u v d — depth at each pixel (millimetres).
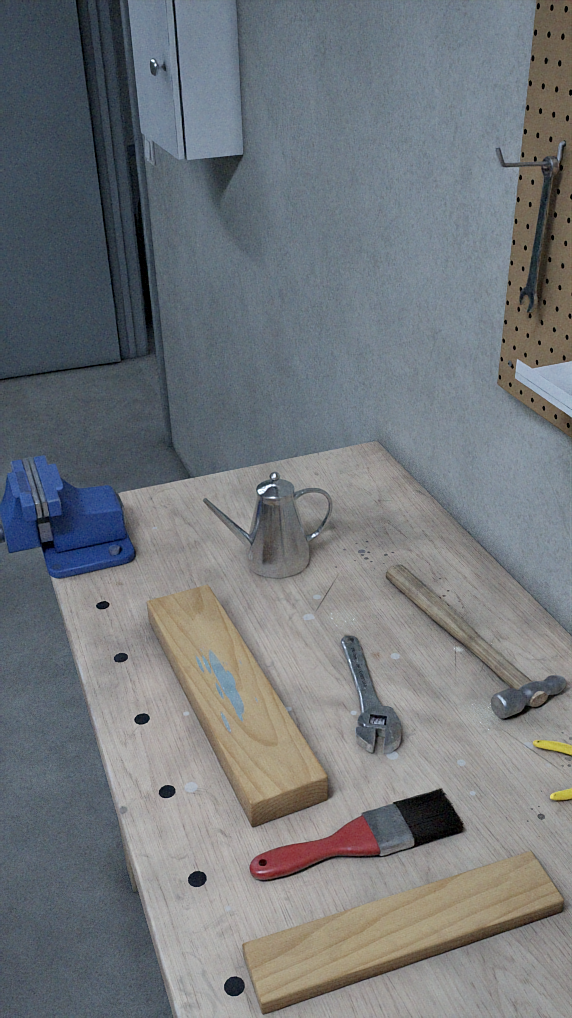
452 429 1443
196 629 1213
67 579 1377
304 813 1006
